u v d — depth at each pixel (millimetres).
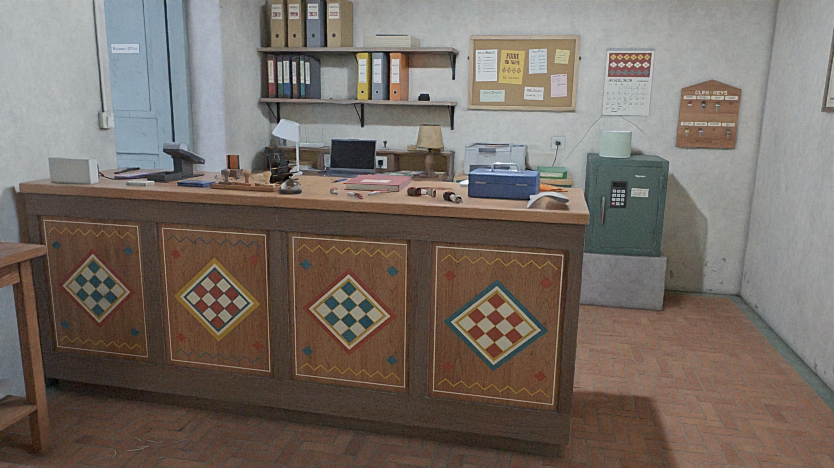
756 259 3909
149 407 2540
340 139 4295
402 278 2190
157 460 2169
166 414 2485
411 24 4322
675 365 3043
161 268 2399
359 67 4195
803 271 3191
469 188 2264
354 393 2306
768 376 2937
